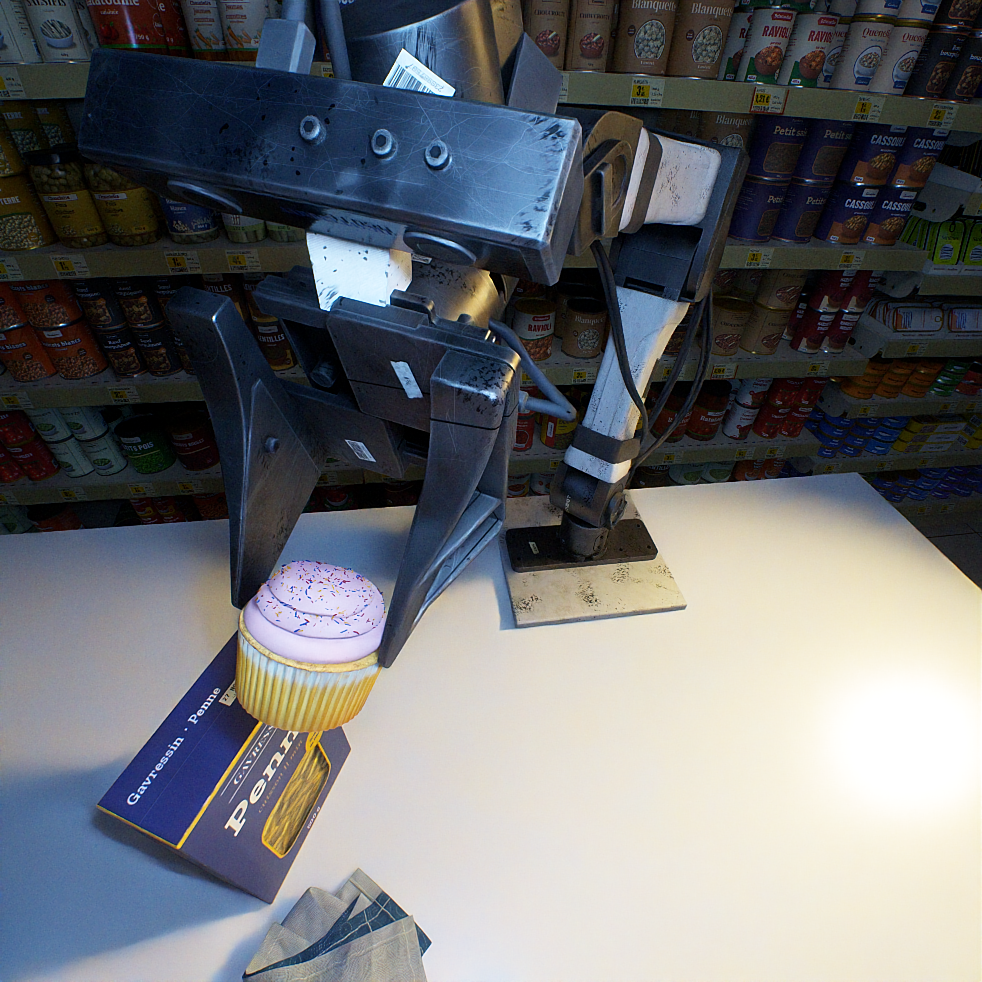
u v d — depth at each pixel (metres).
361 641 0.182
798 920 0.381
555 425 1.301
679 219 0.381
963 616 0.612
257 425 0.176
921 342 1.202
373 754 0.470
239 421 0.170
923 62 0.869
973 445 1.533
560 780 0.458
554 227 0.099
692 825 0.432
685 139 0.421
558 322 1.237
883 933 0.374
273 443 0.184
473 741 0.483
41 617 0.568
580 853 0.414
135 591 0.602
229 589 0.610
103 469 1.192
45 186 0.800
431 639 0.568
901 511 1.659
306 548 0.666
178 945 0.358
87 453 1.159
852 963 0.360
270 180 0.107
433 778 0.456
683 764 0.472
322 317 0.156
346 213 0.109
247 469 0.177
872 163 0.964
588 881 0.399
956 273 1.102
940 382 1.349
